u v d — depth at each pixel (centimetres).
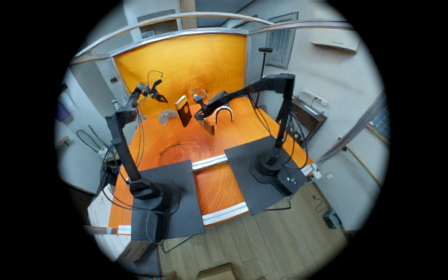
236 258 55.0
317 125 75.2
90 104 62.0
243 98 116.9
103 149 96.2
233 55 82.4
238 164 49.4
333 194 68.5
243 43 75.2
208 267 48.7
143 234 20.9
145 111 91.8
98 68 65.5
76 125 62.4
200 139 69.4
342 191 58.1
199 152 61.2
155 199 29.5
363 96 34.6
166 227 27.6
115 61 47.3
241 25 146.4
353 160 49.5
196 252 59.3
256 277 38.9
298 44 72.6
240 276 41.3
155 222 25.1
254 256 54.8
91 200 71.4
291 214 79.6
